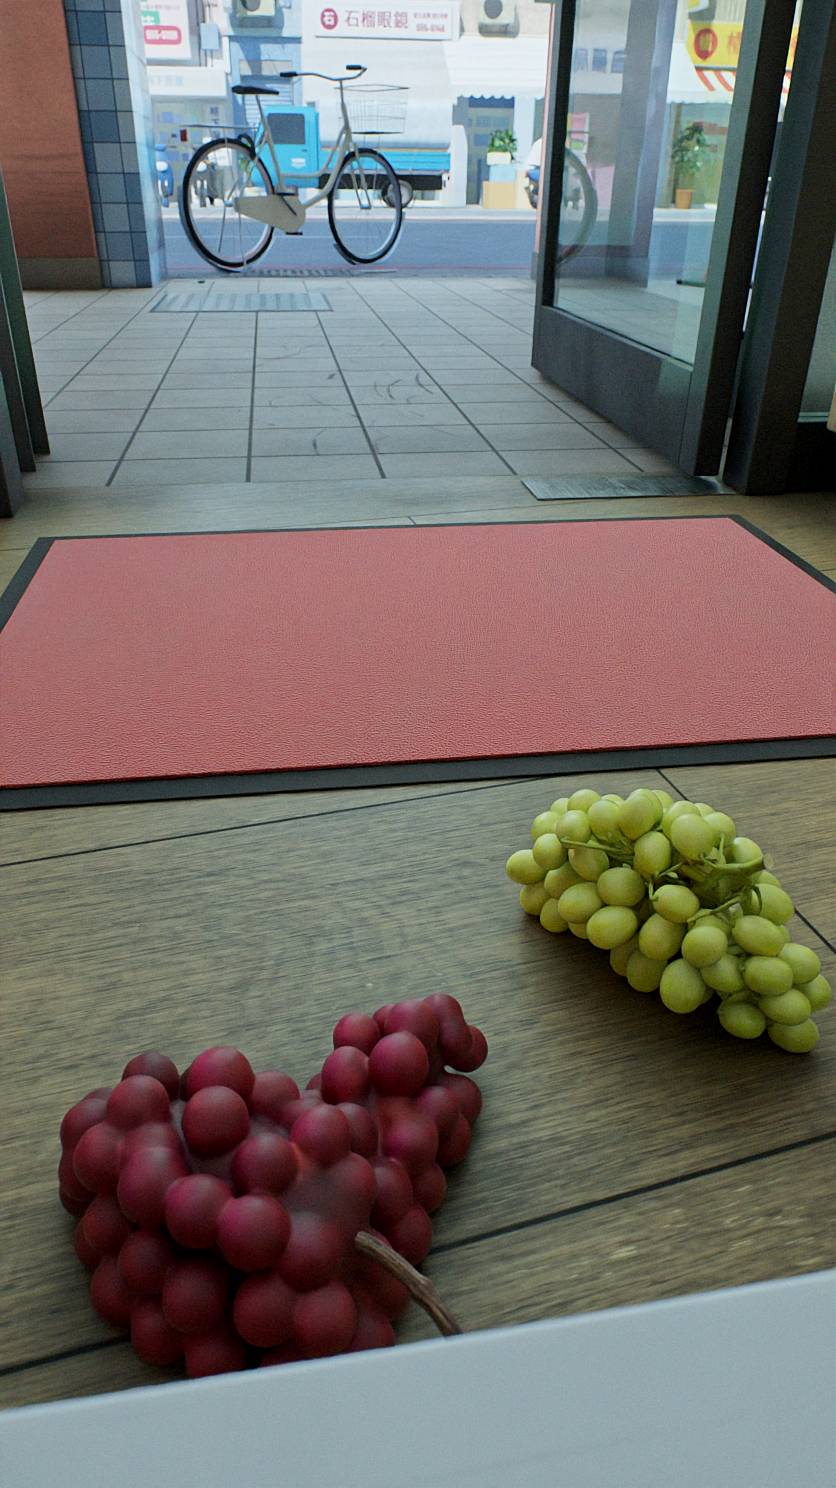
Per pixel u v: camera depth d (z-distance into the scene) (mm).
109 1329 359
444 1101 403
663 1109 448
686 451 1402
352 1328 325
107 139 3697
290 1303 325
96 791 673
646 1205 405
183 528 1195
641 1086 459
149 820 647
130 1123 357
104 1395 339
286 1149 347
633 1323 150
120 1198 339
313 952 538
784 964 444
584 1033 488
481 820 651
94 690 799
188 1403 140
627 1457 134
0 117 3574
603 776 701
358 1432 137
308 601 974
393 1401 140
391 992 512
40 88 3546
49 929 552
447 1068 468
